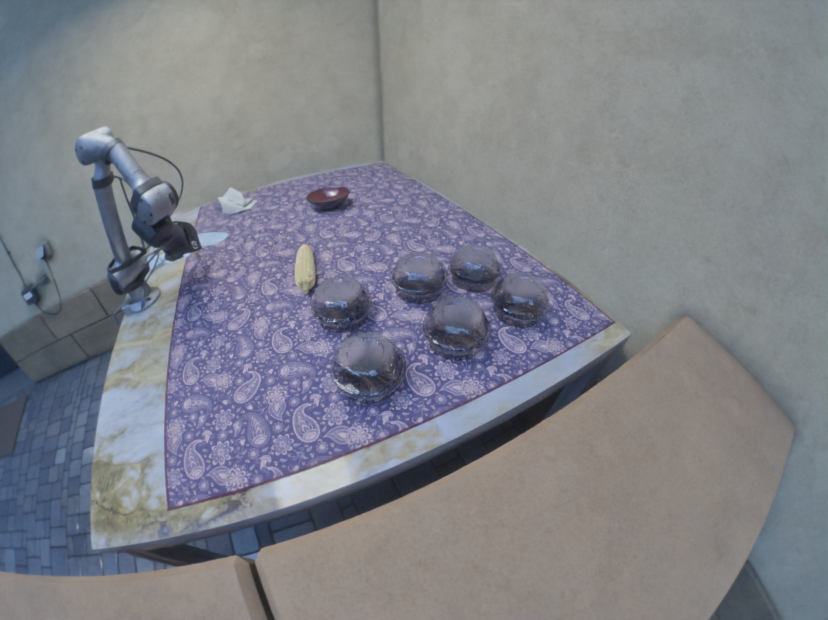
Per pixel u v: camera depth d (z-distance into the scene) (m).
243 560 0.242
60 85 0.559
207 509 0.341
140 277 0.641
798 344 0.256
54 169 0.780
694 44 0.241
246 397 0.484
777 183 0.231
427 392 0.491
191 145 1.131
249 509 0.350
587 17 0.390
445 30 0.779
